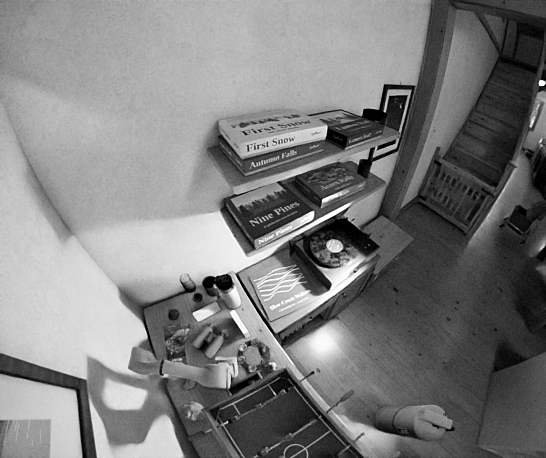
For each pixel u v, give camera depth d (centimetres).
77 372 24.1
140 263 78.4
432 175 261.0
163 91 55.8
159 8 41.6
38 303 24.0
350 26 82.4
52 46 27.6
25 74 25.4
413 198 284.8
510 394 65.9
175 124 63.5
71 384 19.3
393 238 185.3
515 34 409.5
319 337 146.8
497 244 221.8
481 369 103.7
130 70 46.3
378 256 135.9
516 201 305.9
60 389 16.6
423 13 105.1
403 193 195.7
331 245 126.1
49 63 29.1
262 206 85.4
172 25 46.7
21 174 30.5
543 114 477.0
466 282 181.2
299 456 40.9
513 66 286.1
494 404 71.4
